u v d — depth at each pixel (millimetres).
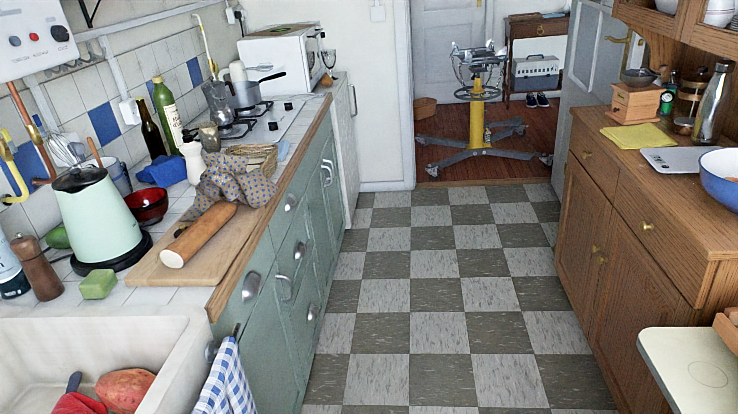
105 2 1551
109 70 1544
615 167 1445
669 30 1270
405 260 2488
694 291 1049
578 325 1966
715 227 1037
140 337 938
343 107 2621
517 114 4331
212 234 1112
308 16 2709
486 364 1832
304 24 2551
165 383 754
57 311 947
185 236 1049
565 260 2000
